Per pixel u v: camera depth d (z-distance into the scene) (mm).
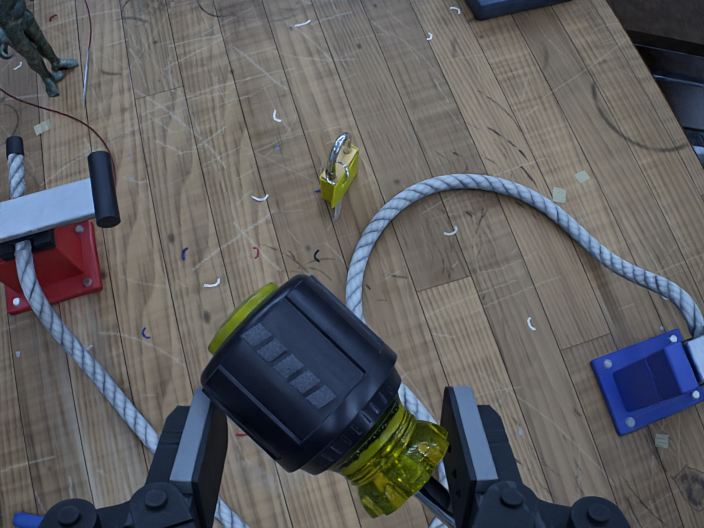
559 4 571
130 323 457
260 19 559
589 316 461
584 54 549
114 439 426
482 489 136
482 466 138
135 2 568
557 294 467
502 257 477
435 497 157
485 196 496
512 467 143
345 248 479
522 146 513
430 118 521
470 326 458
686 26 1123
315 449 141
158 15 562
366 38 551
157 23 558
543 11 567
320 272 472
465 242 481
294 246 479
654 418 425
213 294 465
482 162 507
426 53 546
